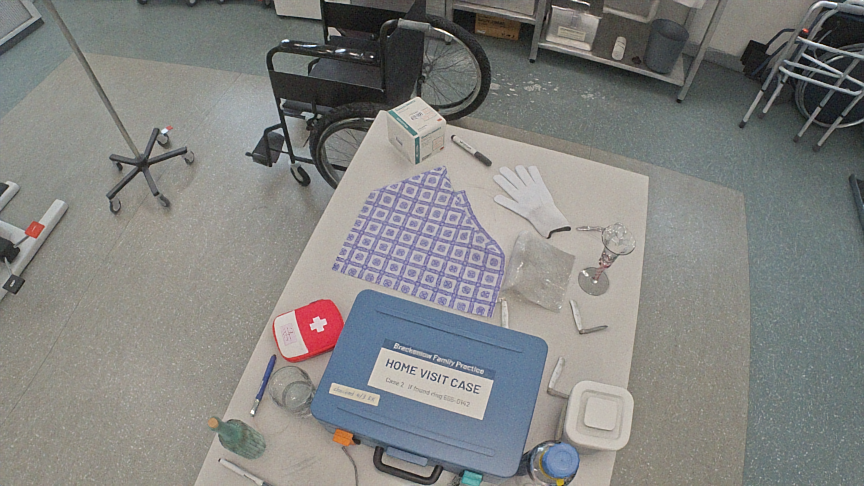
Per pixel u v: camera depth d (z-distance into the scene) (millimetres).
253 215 2124
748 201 2241
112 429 1570
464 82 2628
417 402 799
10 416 1557
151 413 1621
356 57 1532
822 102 2242
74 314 1819
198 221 2101
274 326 972
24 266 1920
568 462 662
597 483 835
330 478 834
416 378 821
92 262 1965
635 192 1211
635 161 2350
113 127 2446
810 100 2493
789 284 1981
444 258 1094
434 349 851
